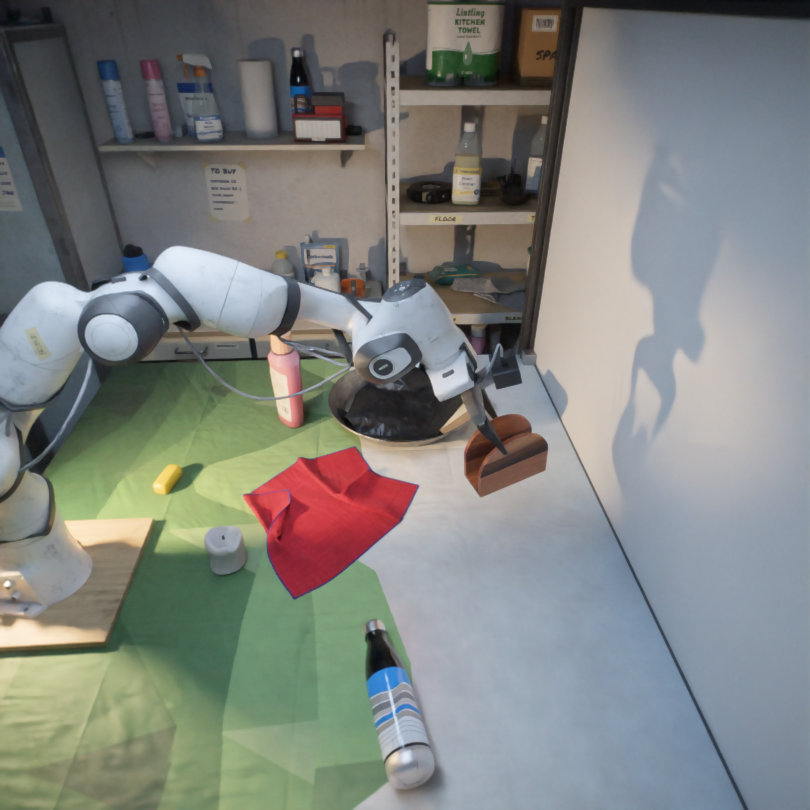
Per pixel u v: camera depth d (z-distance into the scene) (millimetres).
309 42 2019
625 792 858
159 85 1896
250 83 1942
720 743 905
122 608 1108
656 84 1038
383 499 1351
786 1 661
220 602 1121
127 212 2296
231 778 869
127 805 839
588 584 1162
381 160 2248
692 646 977
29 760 887
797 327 714
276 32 1997
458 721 940
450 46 1753
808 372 699
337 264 2381
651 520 1108
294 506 1331
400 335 937
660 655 1038
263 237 2384
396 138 1823
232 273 875
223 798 847
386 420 1527
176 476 1382
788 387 733
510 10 2004
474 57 1780
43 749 900
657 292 1058
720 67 851
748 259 802
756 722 816
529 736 922
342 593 1140
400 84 1851
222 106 2111
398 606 1117
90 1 1918
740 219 817
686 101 943
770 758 789
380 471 1434
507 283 2350
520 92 1775
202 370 1812
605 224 1278
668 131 1002
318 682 992
